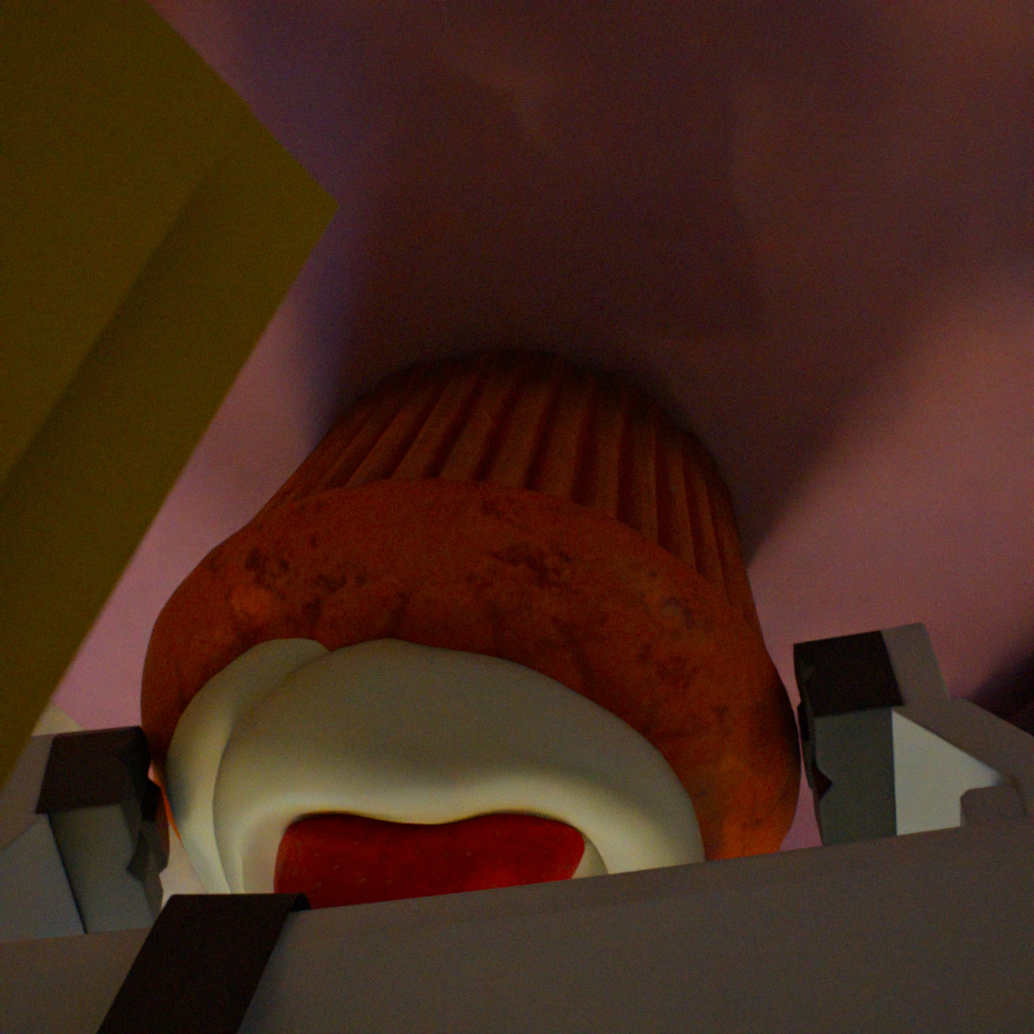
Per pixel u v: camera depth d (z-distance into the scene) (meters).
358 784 0.220
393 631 0.227
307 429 0.279
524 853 0.222
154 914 0.236
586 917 0.189
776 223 0.249
